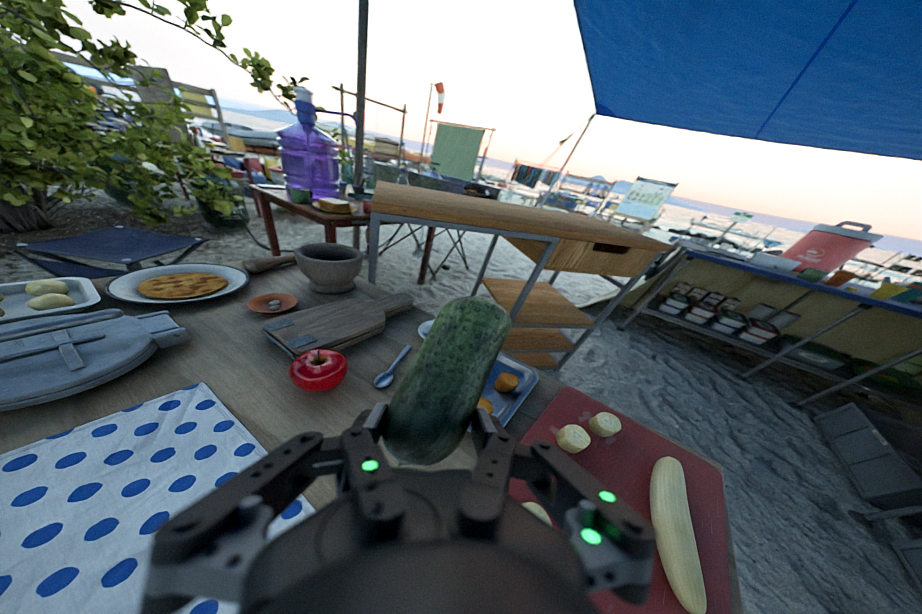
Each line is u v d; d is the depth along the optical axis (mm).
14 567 215
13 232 1760
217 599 64
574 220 1109
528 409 461
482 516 74
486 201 1117
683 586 261
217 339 469
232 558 67
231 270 652
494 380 504
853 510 1095
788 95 1858
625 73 2411
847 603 814
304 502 288
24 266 1480
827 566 895
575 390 511
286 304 592
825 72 1576
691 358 1968
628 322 2096
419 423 146
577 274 3282
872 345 1867
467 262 2915
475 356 167
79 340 371
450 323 177
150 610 64
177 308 520
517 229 820
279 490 95
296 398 397
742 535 932
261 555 65
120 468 284
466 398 160
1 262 1473
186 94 4721
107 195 2441
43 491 257
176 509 264
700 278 2215
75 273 1021
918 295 1391
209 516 73
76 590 211
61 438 298
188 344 448
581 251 930
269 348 473
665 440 444
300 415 374
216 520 72
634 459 401
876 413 1421
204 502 77
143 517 254
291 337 459
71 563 222
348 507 81
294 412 377
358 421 146
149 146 1566
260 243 2305
